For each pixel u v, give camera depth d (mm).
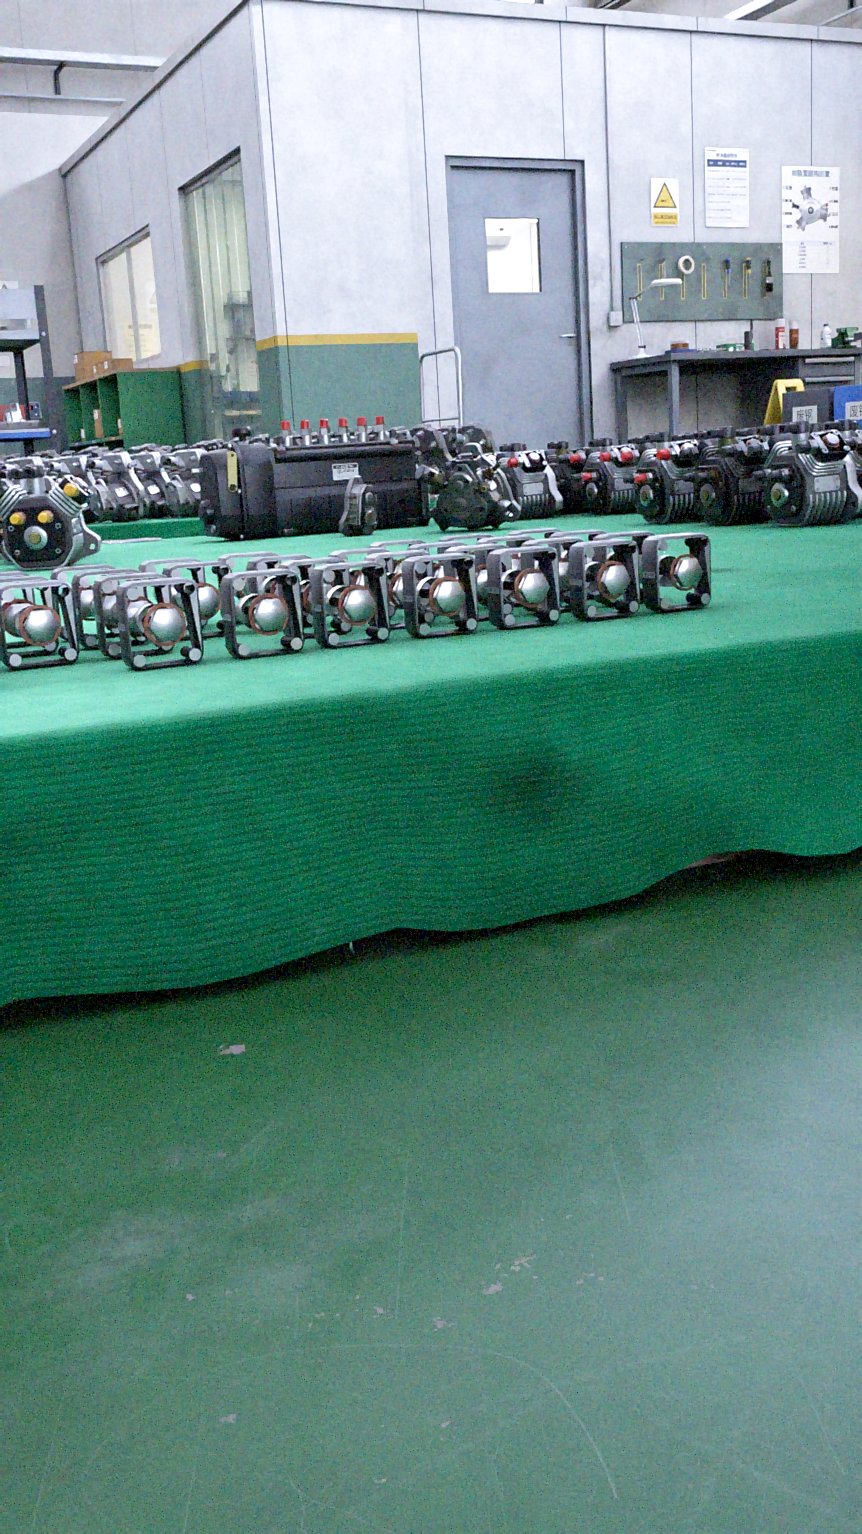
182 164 10040
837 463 2132
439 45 8992
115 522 4238
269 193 8692
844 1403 433
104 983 770
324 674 911
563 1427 429
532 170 9464
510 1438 425
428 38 8956
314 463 2815
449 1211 554
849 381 9826
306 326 8911
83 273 12986
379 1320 487
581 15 9324
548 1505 398
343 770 828
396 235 9063
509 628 1095
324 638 1034
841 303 10550
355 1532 392
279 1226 551
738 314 10177
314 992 793
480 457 2599
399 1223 548
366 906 829
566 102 9405
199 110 9566
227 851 800
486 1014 747
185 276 10335
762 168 10096
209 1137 628
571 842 880
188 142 9859
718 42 9800
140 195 11052
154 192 10718
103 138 11758
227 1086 678
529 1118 628
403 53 8905
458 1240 533
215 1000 790
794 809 946
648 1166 580
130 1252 539
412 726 842
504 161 9319
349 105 8814
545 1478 408
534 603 1185
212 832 797
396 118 8948
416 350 9235
